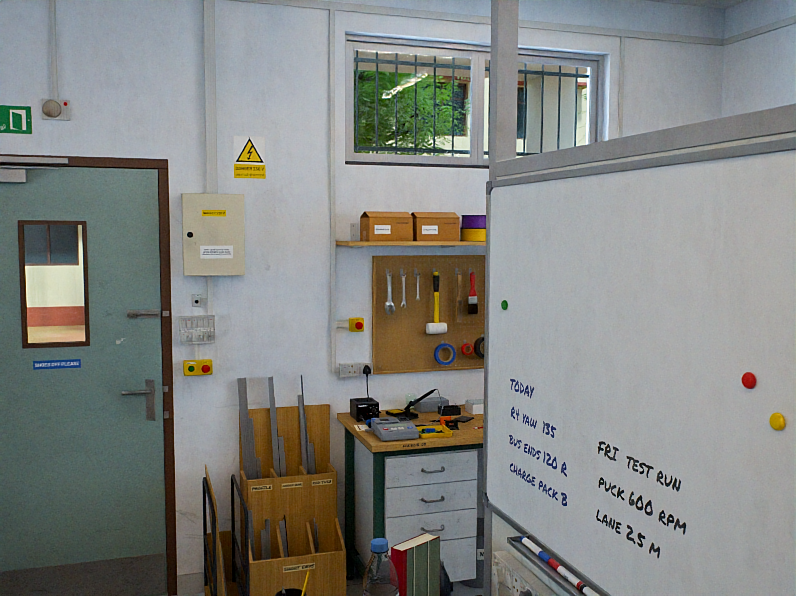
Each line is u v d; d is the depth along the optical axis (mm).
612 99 4374
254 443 3857
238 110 3759
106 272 3638
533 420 1894
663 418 1419
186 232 3638
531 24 4173
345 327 4009
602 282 1597
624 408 1534
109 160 3598
